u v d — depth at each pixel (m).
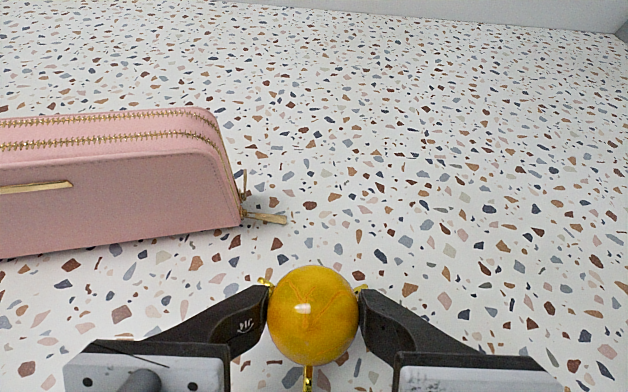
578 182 0.282
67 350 0.167
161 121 0.143
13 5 0.409
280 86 0.340
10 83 0.306
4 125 0.133
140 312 0.182
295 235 0.223
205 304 0.188
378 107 0.330
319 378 0.168
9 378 0.157
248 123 0.297
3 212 0.148
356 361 0.175
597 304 0.208
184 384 0.071
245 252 0.212
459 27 0.480
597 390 0.175
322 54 0.392
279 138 0.287
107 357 0.073
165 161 0.140
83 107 0.292
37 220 0.159
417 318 0.116
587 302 0.208
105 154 0.132
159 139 0.137
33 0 0.423
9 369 0.160
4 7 0.404
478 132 0.316
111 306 0.183
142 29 0.396
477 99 0.355
